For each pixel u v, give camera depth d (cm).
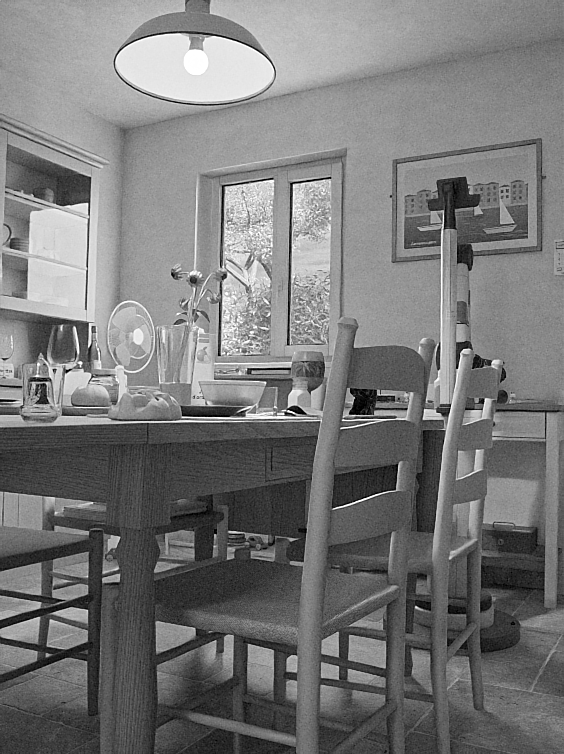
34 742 167.6
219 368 414.0
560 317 327.6
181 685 205.5
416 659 231.1
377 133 374.2
